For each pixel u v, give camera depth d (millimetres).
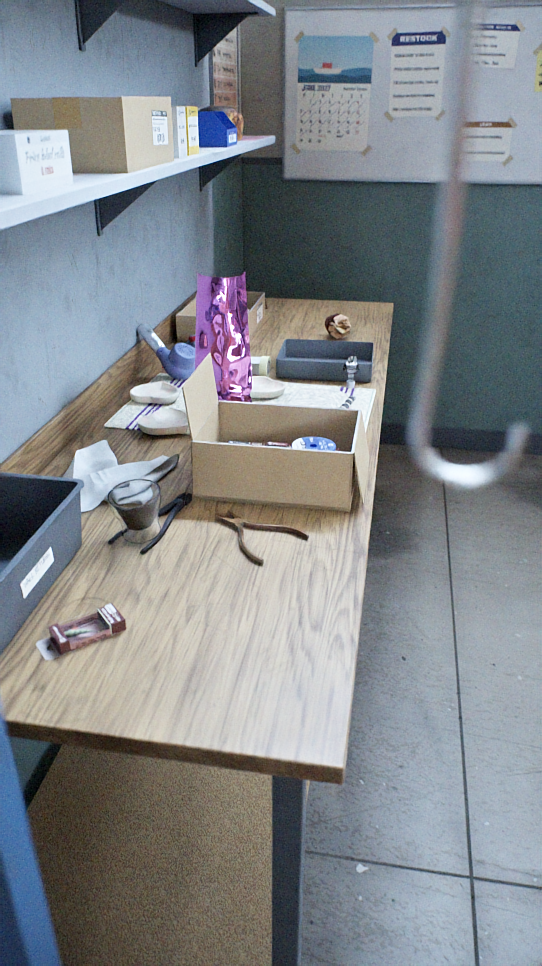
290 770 865
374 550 2817
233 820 1511
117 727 905
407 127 3023
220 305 1604
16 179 993
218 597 1140
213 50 2586
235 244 3212
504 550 2813
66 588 1162
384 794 1829
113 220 1814
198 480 1390
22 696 952
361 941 1506
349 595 1144
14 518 1277
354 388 1945
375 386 1970
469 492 3227
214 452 1365
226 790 1577
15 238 1362
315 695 953
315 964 1466
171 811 1531
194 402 1386
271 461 1351
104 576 1191
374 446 1631
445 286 265
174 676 985
